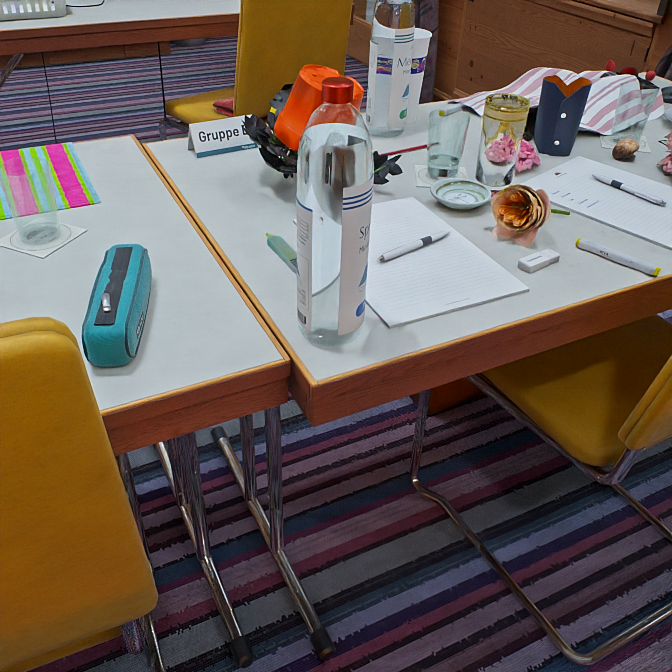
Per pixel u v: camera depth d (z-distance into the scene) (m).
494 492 1.555
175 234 0.976
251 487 1.452
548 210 0.950
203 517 1.281
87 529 0.577
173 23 2.088
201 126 1.191
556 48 2.903
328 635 1.239
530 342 0.863
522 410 1.153
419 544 1.436
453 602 1.330
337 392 0.744
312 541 1.435
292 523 1.470
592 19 2.692
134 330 0.731
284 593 1.335
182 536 1.436
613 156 1.249
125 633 0.754
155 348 0.762
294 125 1.032
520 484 1.577
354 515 1.492
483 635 1.276
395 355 0.764
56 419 0.471
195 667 1.213
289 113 1.036
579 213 1.061
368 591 1.344
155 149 1.229
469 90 3.496
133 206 1.044
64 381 0.451
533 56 3.035
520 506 1.525
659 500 1.550
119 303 0.736
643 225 1.028
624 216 1.051
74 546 0.587
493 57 3.272
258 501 1.479
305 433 1.691
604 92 1.400
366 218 0.689
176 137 3.272
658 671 1.230
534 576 1.381
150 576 0.691
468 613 1.312
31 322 0.435
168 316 0.812
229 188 1.105
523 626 1.293
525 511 1.514
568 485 1.578
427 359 0.783
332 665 1.223
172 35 2.109
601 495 1.557
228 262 0.917
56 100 3.657
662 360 1.212
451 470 1.606
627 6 2.522
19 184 1.090
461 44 3.466
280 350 0.766
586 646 1.265
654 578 1.385
